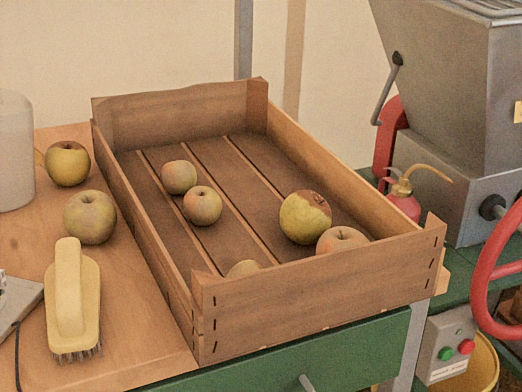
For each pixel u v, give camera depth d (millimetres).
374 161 1402
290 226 813
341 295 695
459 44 983
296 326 688
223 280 615
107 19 1224
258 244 850
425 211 1261
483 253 967
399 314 800
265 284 638
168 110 1051
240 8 1153
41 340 684
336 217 905
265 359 733
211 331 638
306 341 751
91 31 1222
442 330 1043
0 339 672
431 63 1090
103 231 813
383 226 834
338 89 1537
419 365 1111
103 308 731
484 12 892
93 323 657
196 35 1318
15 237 845
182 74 1348
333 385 814
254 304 645
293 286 656
